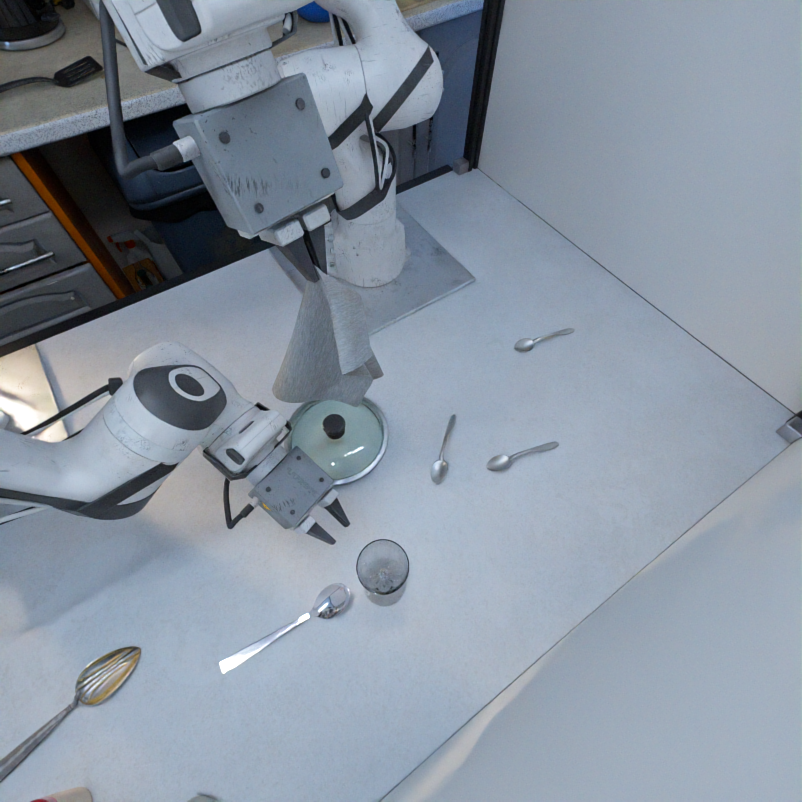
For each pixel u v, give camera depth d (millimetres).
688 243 819
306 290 378
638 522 710
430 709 587
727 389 836
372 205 801
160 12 220
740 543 433
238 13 201
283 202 303
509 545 691
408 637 627
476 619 639
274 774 554
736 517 549
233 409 552
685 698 240
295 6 219
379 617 640
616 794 207
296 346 421
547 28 849
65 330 902
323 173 311
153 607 646
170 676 604
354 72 645
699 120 716
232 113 267
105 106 974
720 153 713
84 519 709
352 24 659
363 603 649
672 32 693
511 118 1012
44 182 1076
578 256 1012
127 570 671
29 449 439
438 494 731
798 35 587
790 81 612
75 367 854
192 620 638
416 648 621
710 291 827
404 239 945
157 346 540
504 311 930
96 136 1174
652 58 730
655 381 844
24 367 841
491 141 1093
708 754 186
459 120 1582
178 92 1025
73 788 537
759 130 661
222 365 858
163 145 1149
